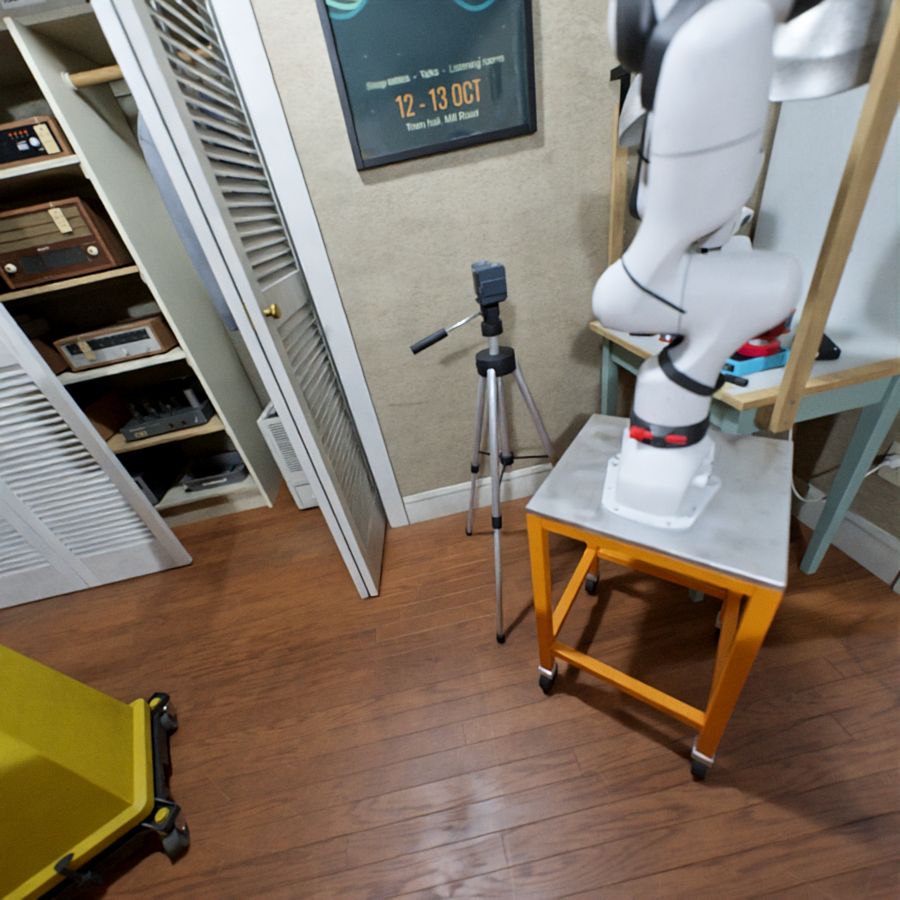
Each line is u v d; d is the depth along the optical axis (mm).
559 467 835
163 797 964
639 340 1157
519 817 878
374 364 1374
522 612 1290
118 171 1417
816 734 903
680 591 1251
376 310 1284
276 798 990
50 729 825
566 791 900
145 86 694
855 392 886
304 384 1107
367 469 1615
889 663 990
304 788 997
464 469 1654
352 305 1266
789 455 739
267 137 1016
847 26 559
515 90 1043
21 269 1437
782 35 603
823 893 718
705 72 393
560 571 1395
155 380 2077
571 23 997
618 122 1091
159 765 1021
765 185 1196
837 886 721
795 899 718
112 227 1518
